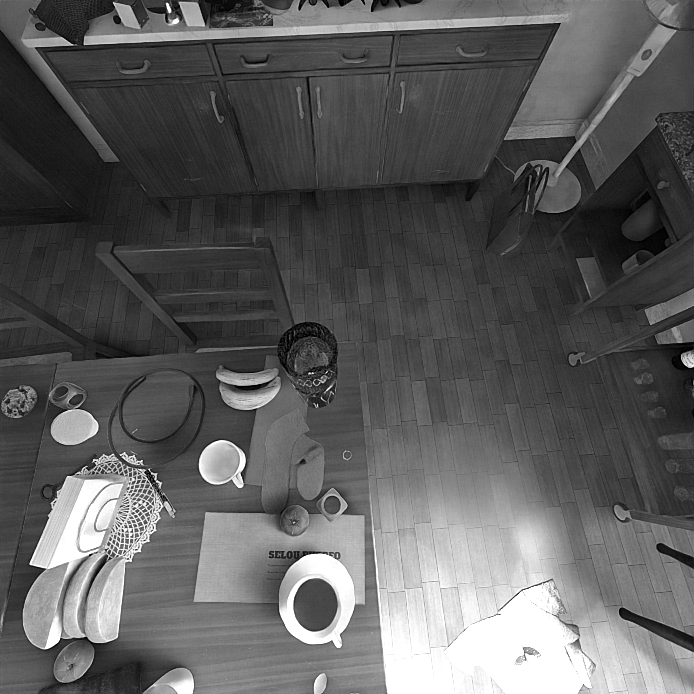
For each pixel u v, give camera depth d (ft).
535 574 4.404
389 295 5.730
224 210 6.306
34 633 2.007
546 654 4.118
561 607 4.276
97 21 3.612
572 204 6.278
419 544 4.515
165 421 2.592
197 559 2.291
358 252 6.009
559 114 6.497
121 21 3.612
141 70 3.793
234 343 3.875
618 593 4.336
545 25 3.787
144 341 5.453
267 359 2.747
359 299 5.705
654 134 3.919
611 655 4.127
